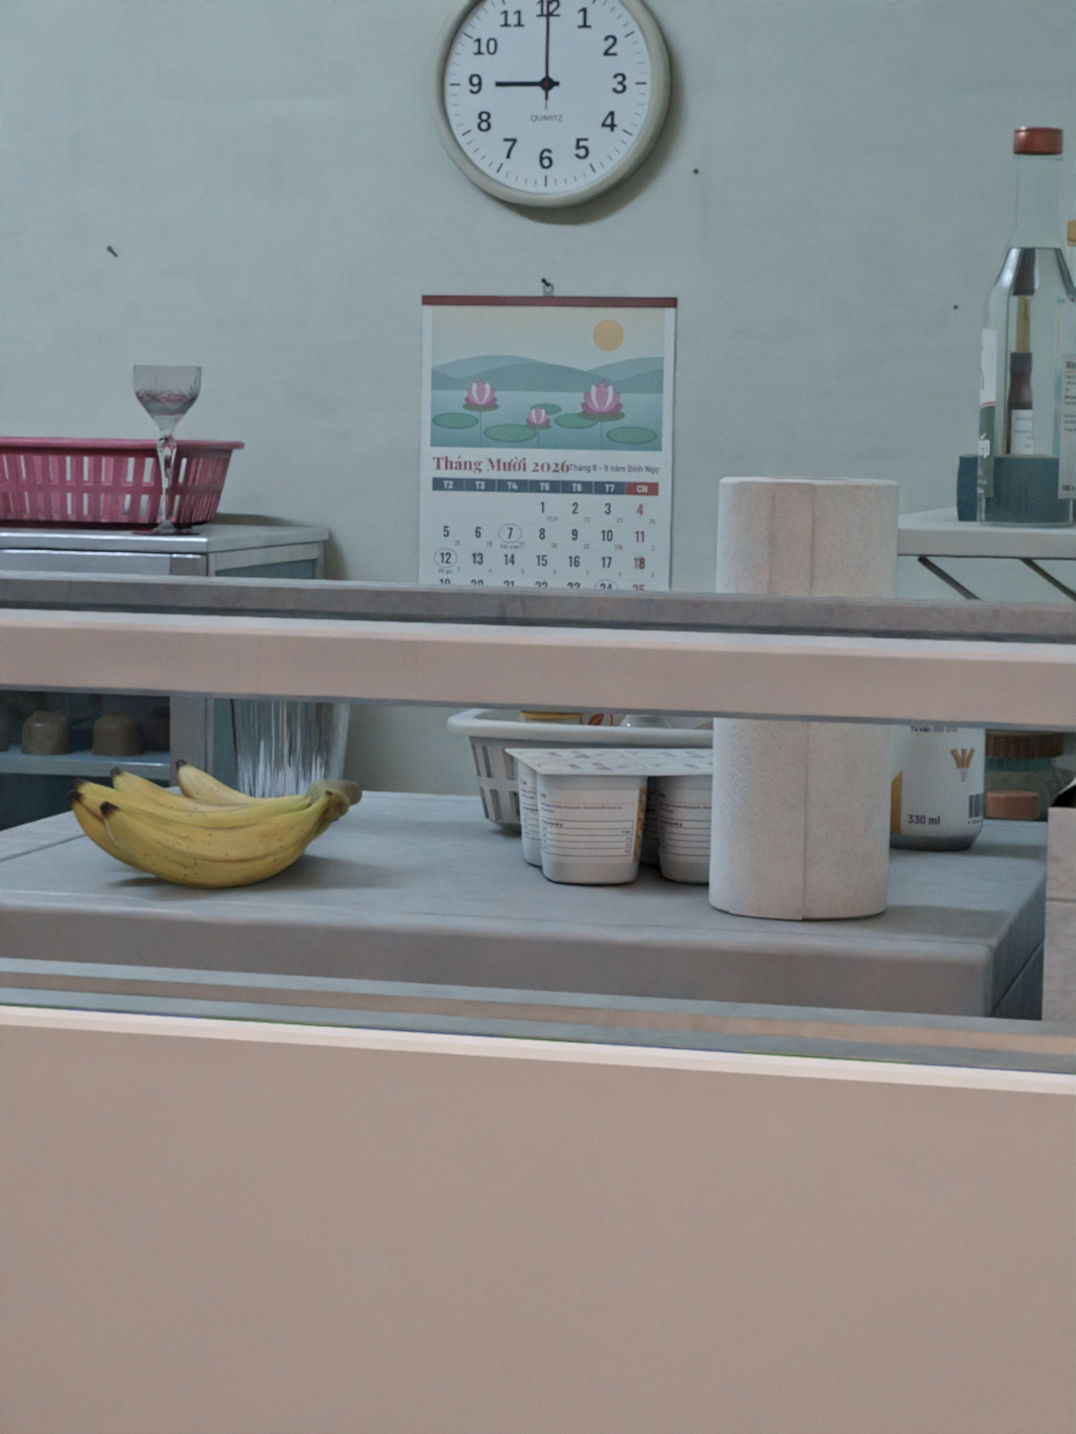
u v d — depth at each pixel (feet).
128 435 13.675
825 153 12.910
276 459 13.533
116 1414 1.165
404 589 4.126
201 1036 1.146
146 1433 1.163
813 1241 1.099
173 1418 1.160
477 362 13.296
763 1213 1.103
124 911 5.767
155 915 5.752
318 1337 1.144
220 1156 1.148
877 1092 1.090
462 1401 1.133
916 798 6.679
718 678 2.370
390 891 6.010
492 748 6.778
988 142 12.759
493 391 13.289
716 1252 1.108
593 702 2.394
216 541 12.146
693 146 13.029
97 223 13.635
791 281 12.980
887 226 12.875
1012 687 2.320
